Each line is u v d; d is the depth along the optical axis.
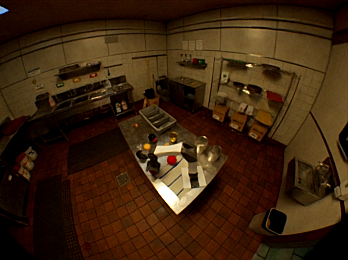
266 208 0.546
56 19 1.077
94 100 1.992
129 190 1.103
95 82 2.448
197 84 2.692
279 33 1.026
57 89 1.780
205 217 0.723
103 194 0.960
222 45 2.048
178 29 2.908
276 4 0.834
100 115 2.809
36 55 1.180
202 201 0.938
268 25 1.128
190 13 2.289
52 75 1.609
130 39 2.708
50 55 1.443
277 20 0.957
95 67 2.342
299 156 0.694
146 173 0.714
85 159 1.464
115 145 1.915
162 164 0.800
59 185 0.810
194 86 2.557
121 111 2.693
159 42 3.363
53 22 1.114
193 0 1.524
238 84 1.771
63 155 1.396
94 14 1.584
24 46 0.858
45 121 1.597
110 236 0.436
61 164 1.190
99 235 0.403
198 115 2.884
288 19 0.767
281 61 1.163
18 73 0.917
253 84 1.746
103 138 2.062
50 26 1.188
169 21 3.073
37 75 1.318
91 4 1.153
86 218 0.549
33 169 0.777
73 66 1.714
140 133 1.171
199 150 0.864
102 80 2.582
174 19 2.875
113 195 0.984
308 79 0.807
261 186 0.874
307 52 0.720
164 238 0.512
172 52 3.479
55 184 0.788
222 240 0.392
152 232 0.578
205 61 2.571
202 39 2.406
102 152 1.701
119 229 0.552
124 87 2.523
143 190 1.128
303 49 0.765
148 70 3.405
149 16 2.468
